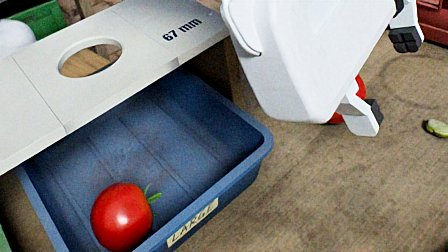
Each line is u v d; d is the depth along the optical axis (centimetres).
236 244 40.5
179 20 47.7
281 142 49.9
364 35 25.2
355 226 40.3
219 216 43.2
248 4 21.4
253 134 45.0
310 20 22.6
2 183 50.9
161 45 44.1
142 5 52.0
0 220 46.6
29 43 72.1
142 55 43.0
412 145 46.9
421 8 59.5
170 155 50.4
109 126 56.0
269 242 40.2
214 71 51.1
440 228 38.9
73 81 41.1
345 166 46.0
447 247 37.5
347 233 39.8
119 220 38.4
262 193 44.7
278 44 20.7
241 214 43.0
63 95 39.6
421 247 37.8
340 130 50.1
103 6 259.0
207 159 49.1
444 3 56.7
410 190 42.5
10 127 37.0
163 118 55.7
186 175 47.7
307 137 49.9
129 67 41.7
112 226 38.3
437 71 55.9
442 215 39.9
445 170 43.8
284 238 40.3
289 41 20.8
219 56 48.4
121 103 58.7
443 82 54.1
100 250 41.7
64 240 37.5
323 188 44.1
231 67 48.5
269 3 20.8
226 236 41.3
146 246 35.4
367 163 45.9
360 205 42.0
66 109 37.9
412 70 56.8
